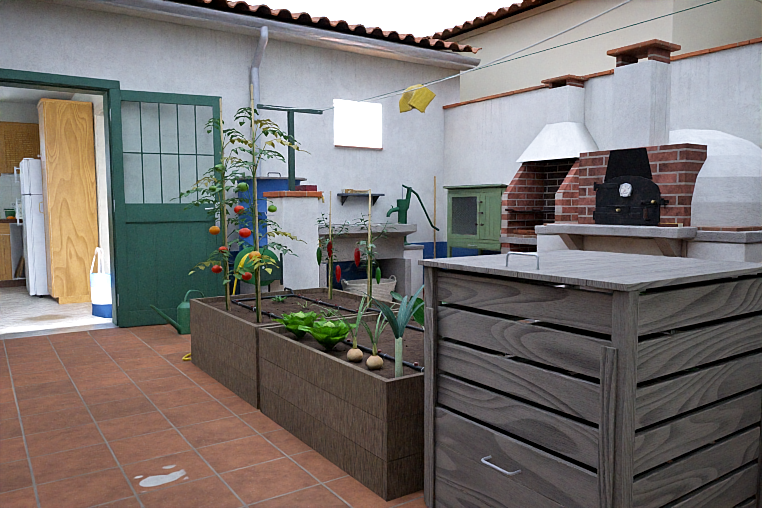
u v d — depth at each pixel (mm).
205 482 2271
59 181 6401
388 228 5985
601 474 1480
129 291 5208
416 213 7003
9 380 3625
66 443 2651
